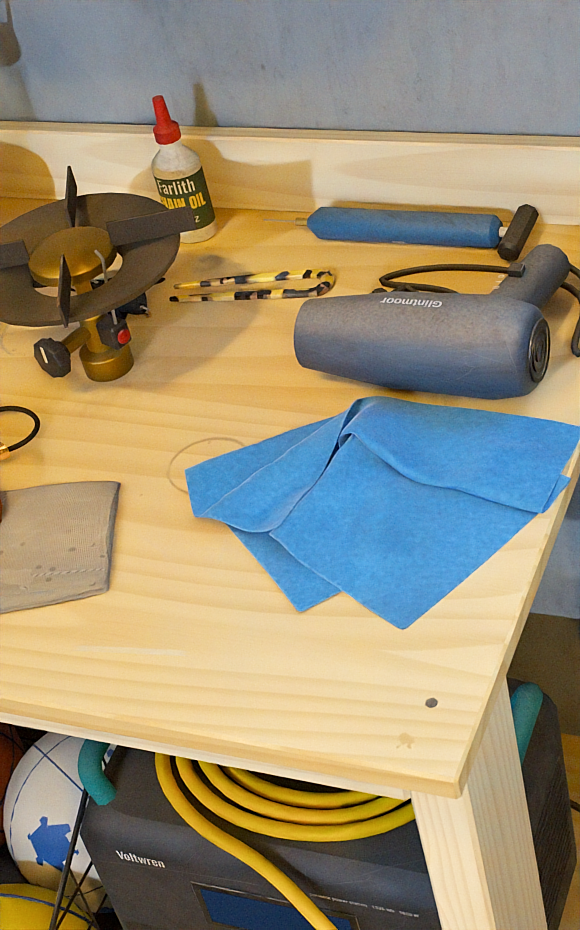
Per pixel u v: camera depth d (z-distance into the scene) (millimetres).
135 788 1440
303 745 943
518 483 1059
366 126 1310
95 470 1164
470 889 1031
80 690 1008
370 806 1360
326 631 1006
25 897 1688
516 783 1067
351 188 1329
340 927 1372
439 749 922
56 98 1406
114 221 1172
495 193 1282
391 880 1325
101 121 1405
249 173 1357
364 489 1085
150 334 1276
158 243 1184
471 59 1235
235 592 1046
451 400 1148
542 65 1217
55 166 1429
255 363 1223
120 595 1064
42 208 1244
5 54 1393
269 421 1168
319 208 1317
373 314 1130
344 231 1306
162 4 1301
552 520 1042
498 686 963
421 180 1299
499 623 984
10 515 1131
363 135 1302
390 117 1296
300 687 976
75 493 1134
